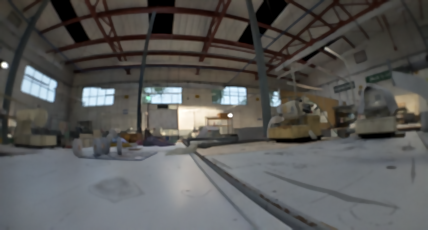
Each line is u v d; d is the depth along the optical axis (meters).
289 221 0.102
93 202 0.117
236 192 0.173
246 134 2.518
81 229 0.064
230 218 0.120
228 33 5.322
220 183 0.213
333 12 3.432
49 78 3.372
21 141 0.413
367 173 0.129
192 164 0.399
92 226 0.075
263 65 1.730
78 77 5.464
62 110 4.620
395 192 0.060
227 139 1.301
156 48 5.692
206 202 0.159
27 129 0.514
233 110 8.127
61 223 0.057
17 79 1.387
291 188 0.151
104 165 0.324
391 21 2.211
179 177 0.267
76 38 3.421
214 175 0.260
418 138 0.186
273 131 0.912
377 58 3.886
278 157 0.372
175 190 0.197
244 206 0.133
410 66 0.179
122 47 5.013
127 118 6.375
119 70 6.340
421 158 0.076
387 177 0.093
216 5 3.848
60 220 0.060
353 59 5.337
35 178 0.108
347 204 0.083
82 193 0.131
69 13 2.187
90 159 0.388
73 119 5.300
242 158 0.403
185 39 5.292
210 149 0.710
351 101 5.901
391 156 0.154
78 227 0.065
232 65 7.833
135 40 4.843
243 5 3.883
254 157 0.406
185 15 4.147
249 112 8.425
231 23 4.741
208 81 7.818
